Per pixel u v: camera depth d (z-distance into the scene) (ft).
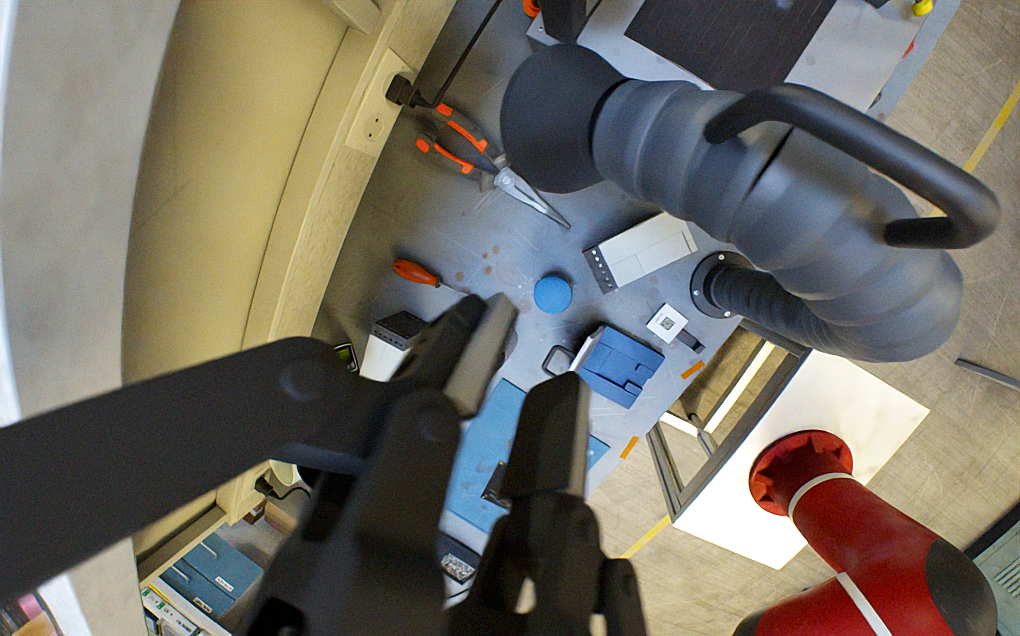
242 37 0.746
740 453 1.865
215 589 3.596
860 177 0.268
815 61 0.830
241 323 1.374
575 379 0.303
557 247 1.375
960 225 0.183
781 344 1.919
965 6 2.405
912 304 0.305
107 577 0.271
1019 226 2.848
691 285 1.308
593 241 1.346
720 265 1.239
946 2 0.870
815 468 1.599
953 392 3.458
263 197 1.135
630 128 0.381
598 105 0.472
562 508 0.218
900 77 0.983
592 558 0.199
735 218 0.345
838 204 0.276
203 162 0.859
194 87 0.719
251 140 0.962
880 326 0.348
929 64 2.658
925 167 0.176
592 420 1.551
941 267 0.289
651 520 4.632
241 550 5.400
